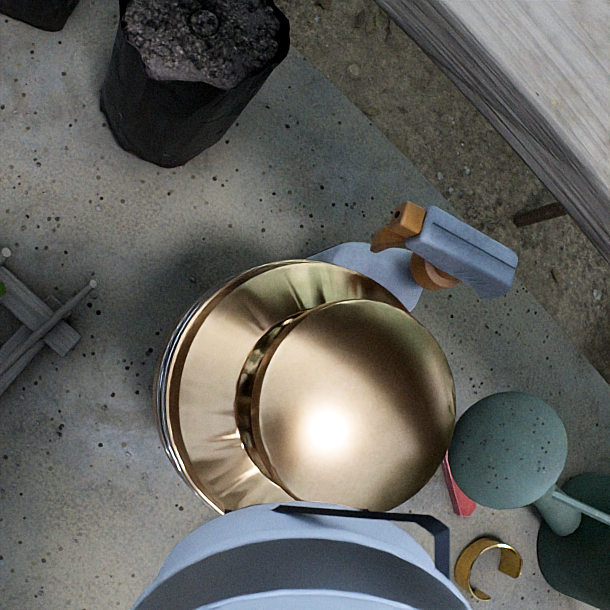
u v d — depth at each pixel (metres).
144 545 0.499
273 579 0.094
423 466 0.302
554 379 0.663
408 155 1.558
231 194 0.549
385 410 0.288
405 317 0.308
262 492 0.326
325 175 0.583
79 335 0.461
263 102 0.566
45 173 0.493
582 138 0.169
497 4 0.162
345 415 0.282
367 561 0.102
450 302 0.621
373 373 0.289
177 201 0.531
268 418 0.279
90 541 0.484
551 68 0.167
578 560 0.580
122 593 0.489
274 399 0.280
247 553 0.104
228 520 0.152
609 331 1.770
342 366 0.285
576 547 0.585
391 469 0.291
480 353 0.629
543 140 0.174
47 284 0.488
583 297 1.742
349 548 0.106
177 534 0.509
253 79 0.389
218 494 0.326
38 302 0.452
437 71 1.618
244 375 0.320
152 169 0.526
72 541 0.479
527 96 0.165
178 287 0.526
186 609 0.091
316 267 0.356
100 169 0.510
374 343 0.293
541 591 0.639
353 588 0.092
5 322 0.474
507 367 0.641
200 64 0.375
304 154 0.577
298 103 0.579
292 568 0.097
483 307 0.635
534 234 1.690
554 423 0.395
